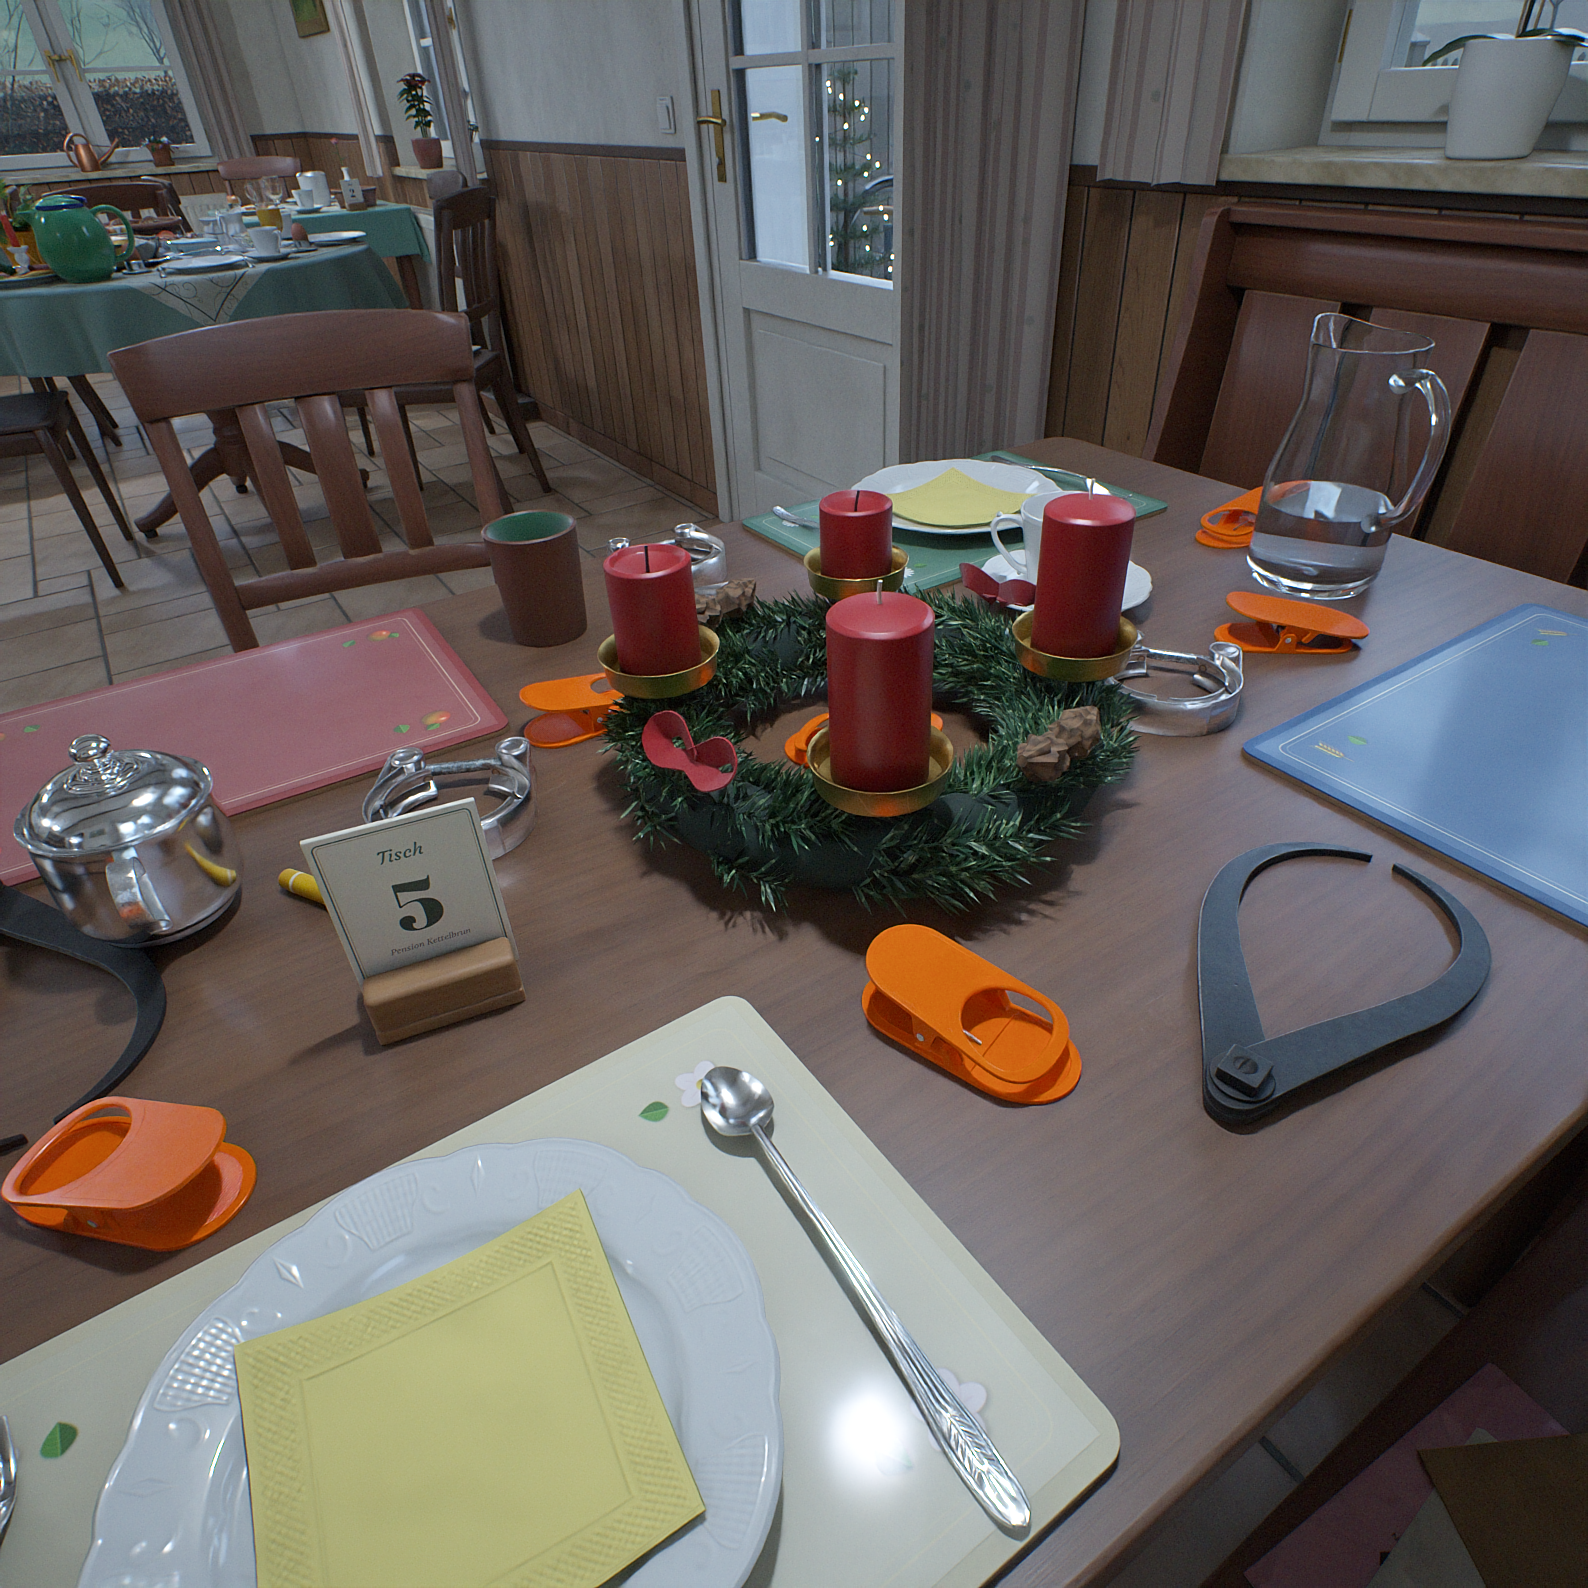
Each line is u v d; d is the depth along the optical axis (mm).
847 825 524
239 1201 415
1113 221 1641
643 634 577
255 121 5725
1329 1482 582
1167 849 579
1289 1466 984
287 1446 327
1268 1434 1006
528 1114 441
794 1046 473
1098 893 551
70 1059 484
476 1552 302
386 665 796
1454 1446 593
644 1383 338
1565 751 633
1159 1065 455
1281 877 556
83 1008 512
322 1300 364
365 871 454
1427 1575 543
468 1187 394
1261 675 738
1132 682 737
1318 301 1374
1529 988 483
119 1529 302
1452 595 832
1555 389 1178
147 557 3117
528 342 4041
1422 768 625
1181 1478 322
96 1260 399
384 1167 428
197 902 531
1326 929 521
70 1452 337
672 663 591
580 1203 385
